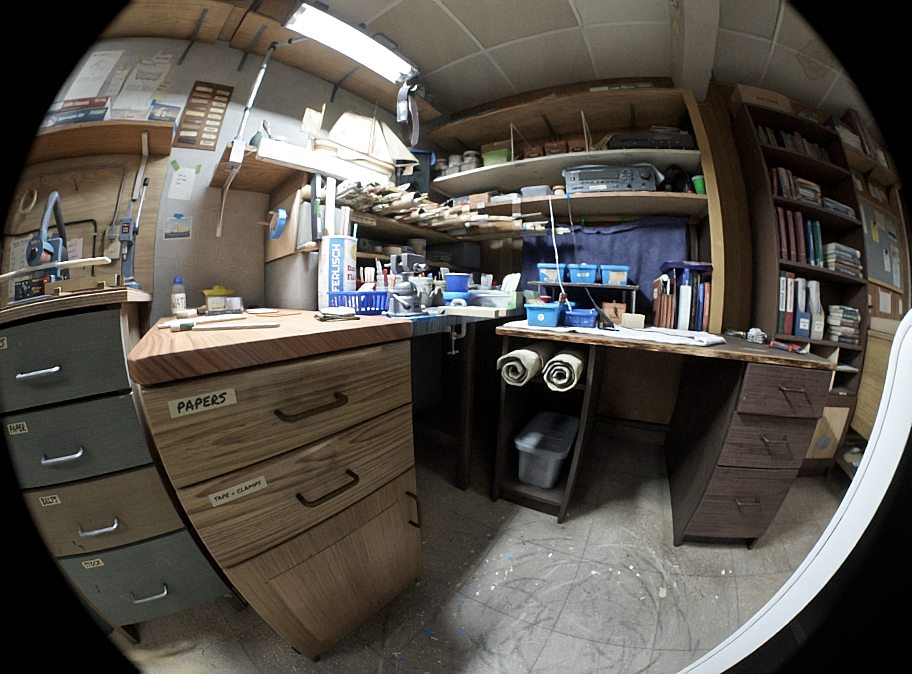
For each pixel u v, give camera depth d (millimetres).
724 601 277
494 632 435
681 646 215
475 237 1542
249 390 264
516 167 1285
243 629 275
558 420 1156
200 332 303
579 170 1113
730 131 814
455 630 444
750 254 926
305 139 985
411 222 1156
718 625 209
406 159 1337
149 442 281
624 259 1261
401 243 1571
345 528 385
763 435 440
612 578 556
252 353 258
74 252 236
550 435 1021
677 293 977
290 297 811
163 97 352
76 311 275
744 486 462
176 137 488
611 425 1484
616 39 791
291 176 781
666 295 931
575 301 1428
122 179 346
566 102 1078
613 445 1388
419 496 1038
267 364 295
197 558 285
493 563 693
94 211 278
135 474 222
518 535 816
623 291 1251
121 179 342
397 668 309
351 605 374
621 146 977
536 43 989
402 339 505
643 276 1228
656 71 928
